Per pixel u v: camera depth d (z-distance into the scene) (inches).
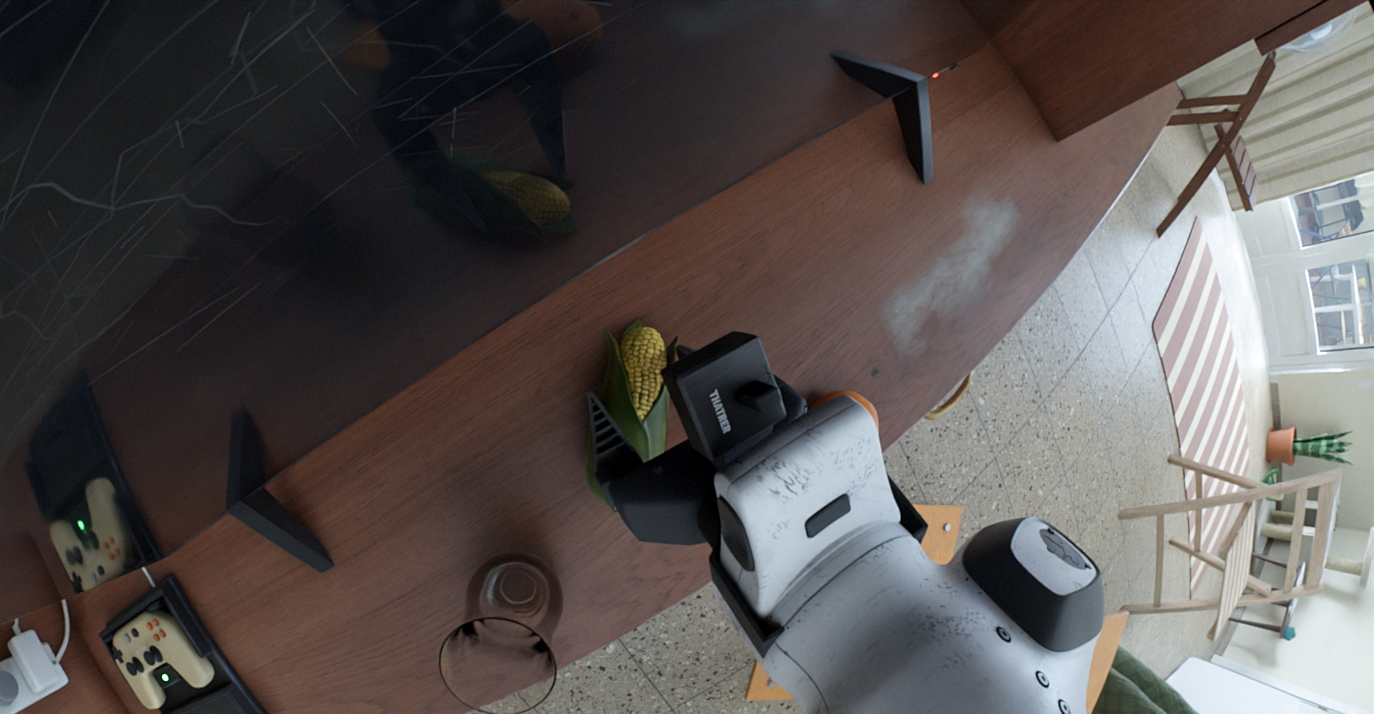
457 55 3.24
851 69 8.79
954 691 4.29
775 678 6.85
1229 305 39.37
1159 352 38.78
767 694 37.24
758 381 8.06
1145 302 39.18
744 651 37.89
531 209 7.23
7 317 2.08
